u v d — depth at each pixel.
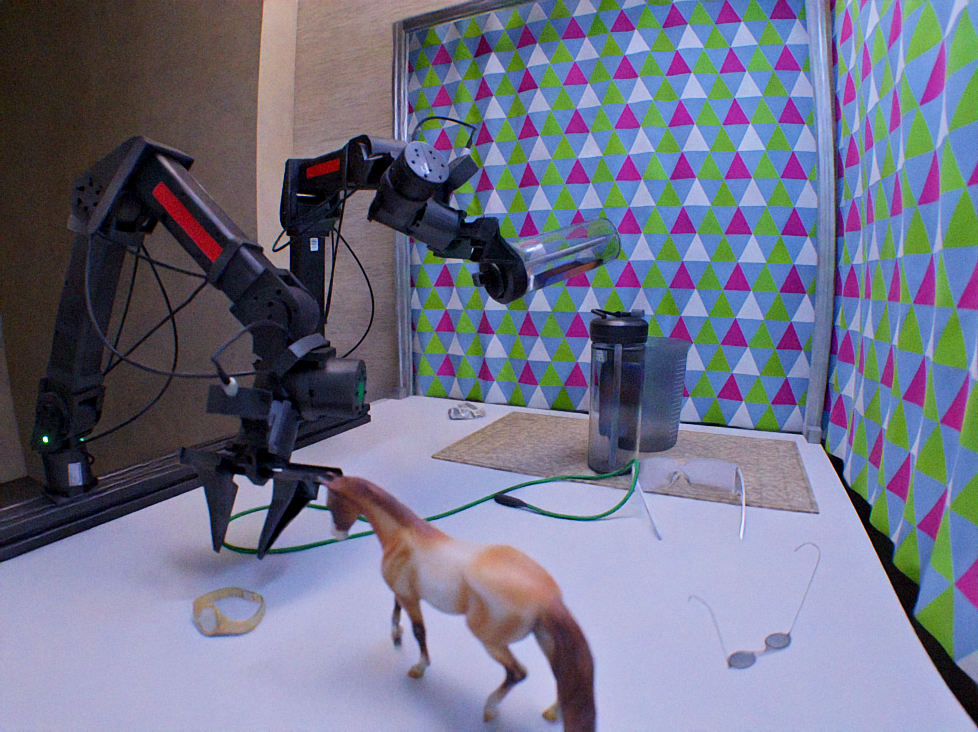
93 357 0.516
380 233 1.372
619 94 0.961
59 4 1.666
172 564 0.480
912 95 0.427
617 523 0.592
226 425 1.554
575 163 1.038
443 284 1.237
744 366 0.953
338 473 0.477
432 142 1.172
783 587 0.429
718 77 0.873
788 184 0.849
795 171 0.840
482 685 0.338
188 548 0.517
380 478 0.747
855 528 0.521
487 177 1.125
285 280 0.519
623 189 0.999
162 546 0.515
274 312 0.471
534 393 1.156
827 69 0.734
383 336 1.426
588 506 0.643
